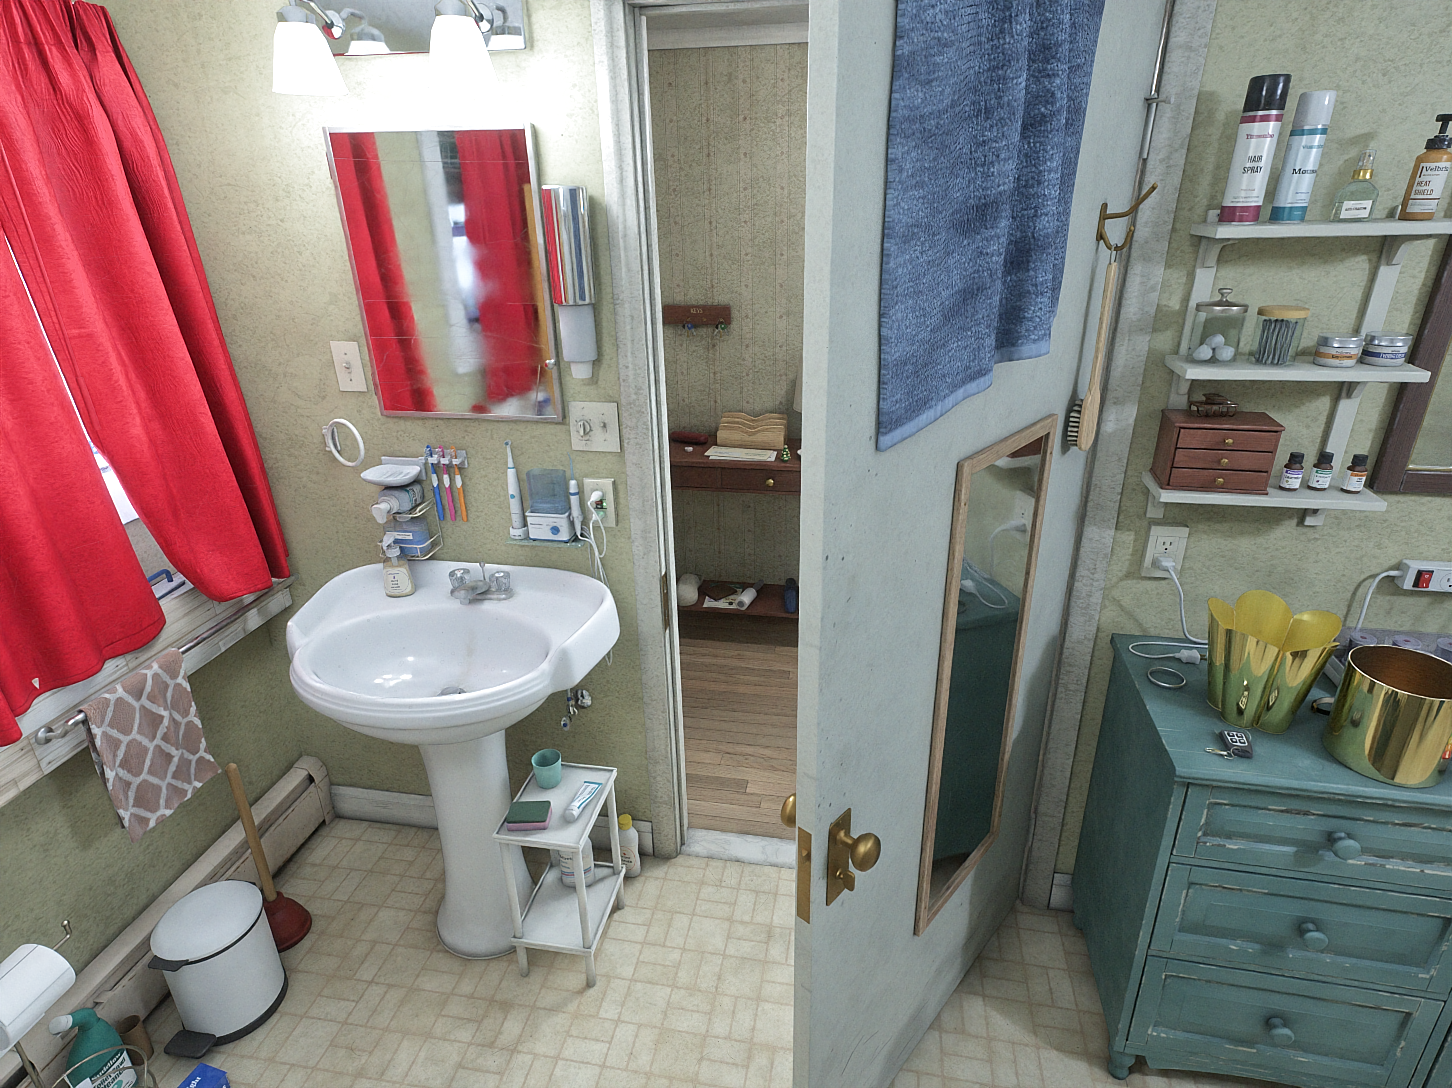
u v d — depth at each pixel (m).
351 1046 1.818
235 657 2.132
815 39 0.791
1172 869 1.475
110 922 1.836
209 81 1.680
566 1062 1.772
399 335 1.796
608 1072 1.751
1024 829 2.008
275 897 2.044
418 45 1.554
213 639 1.932
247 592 1.872
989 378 1.128
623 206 1.613
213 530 1.830
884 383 0.980
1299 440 1.573
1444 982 1.463
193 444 1.770
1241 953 1.520
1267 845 1.427
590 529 1.835
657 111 2.855
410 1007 1.898
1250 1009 1.568
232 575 1.857
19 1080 1.666
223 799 2.124
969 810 1.636
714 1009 1.875
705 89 2.800
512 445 1.881
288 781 2.305
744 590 3.393
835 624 1.057
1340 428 1.541
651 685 2.059
